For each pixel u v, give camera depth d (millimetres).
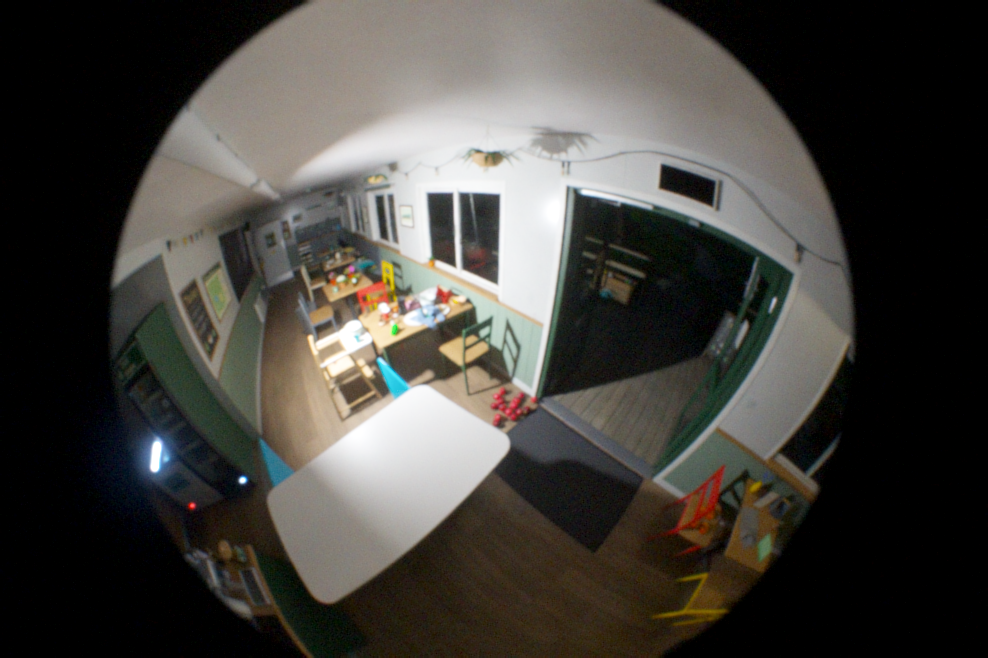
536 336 2211
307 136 691
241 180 651
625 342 3396
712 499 727
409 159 2583
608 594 835
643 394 2512
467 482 1026
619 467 1807
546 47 254
